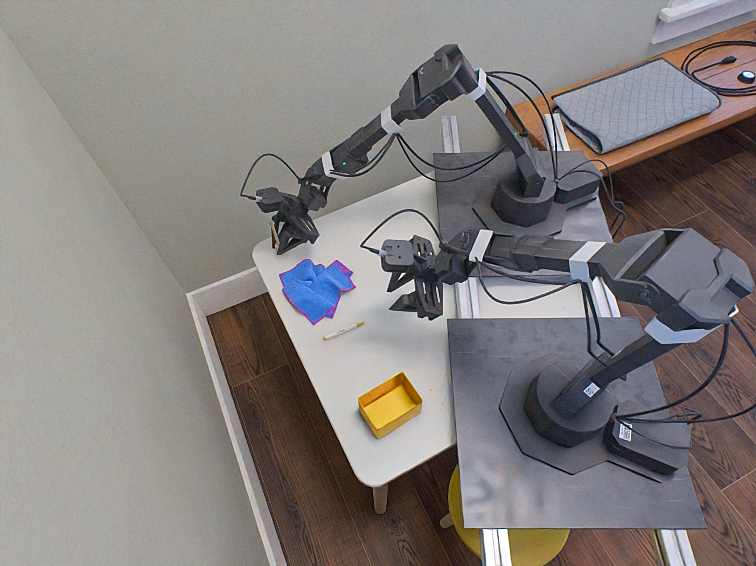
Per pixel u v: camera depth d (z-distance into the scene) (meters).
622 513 0.767
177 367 1.016
